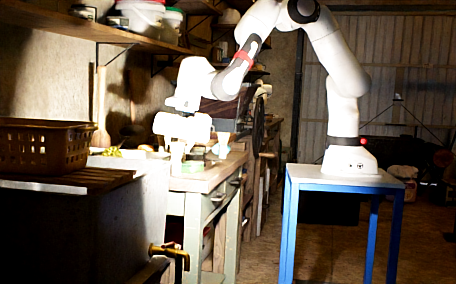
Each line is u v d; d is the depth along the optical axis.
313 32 1.917
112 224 1.269
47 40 1.978
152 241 1.603
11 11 1.415
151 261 1.597
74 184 1.183
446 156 5.601
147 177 1.483
